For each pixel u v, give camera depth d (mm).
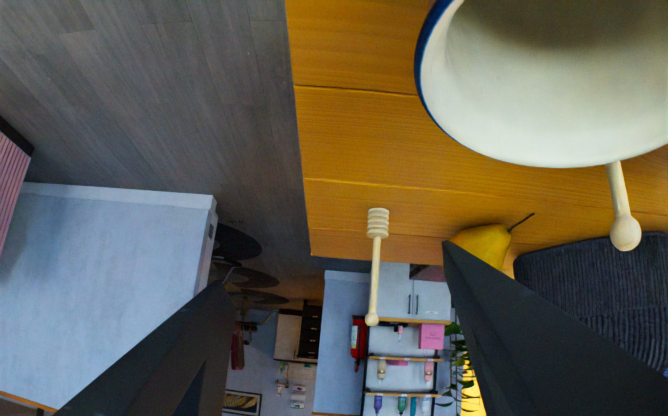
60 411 57
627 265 378
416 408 3151
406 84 220
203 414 76
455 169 305
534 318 55
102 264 2305
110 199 2447
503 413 61
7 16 1049
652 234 371
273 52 1262
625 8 102
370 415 3138
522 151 119
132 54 1281
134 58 1302
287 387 7076
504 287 64
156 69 1362
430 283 3190
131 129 1774
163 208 2436
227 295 94
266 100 1517
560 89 120
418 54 83
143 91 1492
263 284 5024
